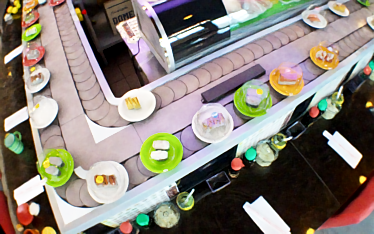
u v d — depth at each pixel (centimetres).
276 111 93.1
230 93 98.6
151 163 83.0
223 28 106.0
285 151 118.5
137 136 90.5
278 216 102.0
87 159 86.3
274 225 99.6
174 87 102.1
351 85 131.7
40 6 149.6
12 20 206.3
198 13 98.7
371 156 112.3
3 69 164.8
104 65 255.3
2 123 136.3
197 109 95.4
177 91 100.9
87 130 92.8
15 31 192.5
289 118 116.2
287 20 122.4
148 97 97.5
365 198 97.4
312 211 101.5
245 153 106.3
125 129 92.3
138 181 81.8
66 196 79.2
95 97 101.7
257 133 103.2
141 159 82.8
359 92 135.0
